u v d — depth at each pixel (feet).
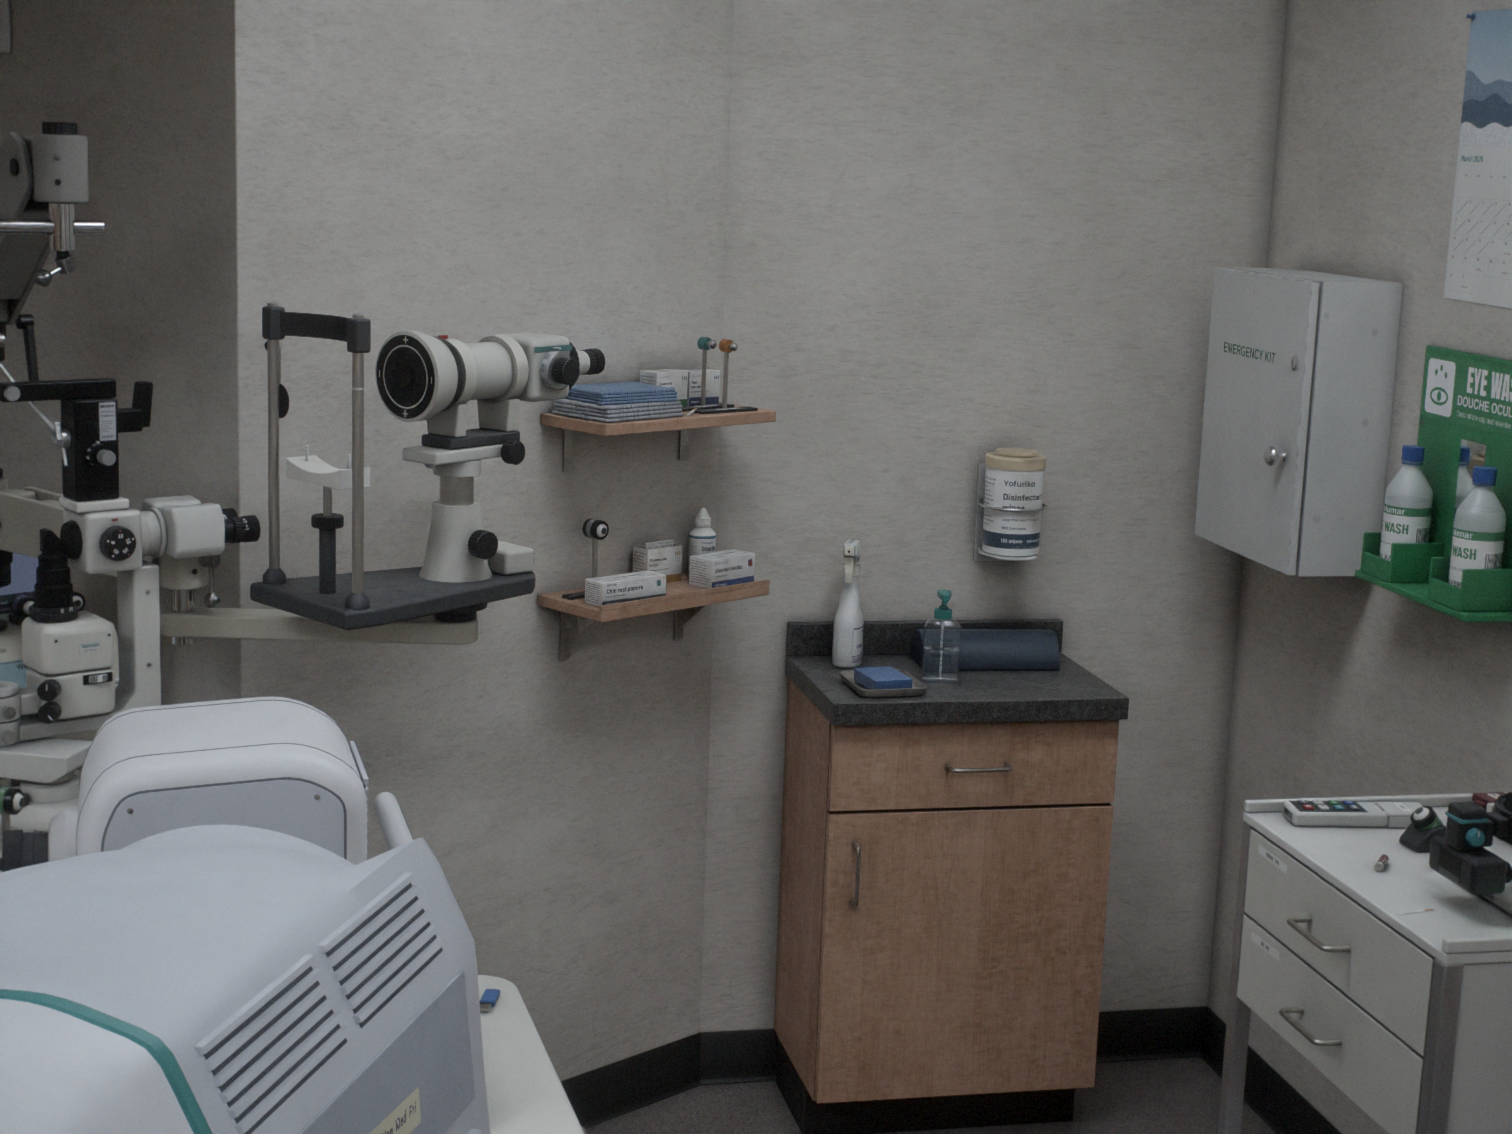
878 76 12.312
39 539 10.165
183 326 10.527
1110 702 12.076
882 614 12.936
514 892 11.961
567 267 11.523
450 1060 4.826
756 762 12.947
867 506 12.787
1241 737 13.391
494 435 10.054
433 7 10.665
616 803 12.402
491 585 9.938
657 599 11.627
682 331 12.183
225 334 10.262
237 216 10.085
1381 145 11.648
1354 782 11.975
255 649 10.527
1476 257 10.715
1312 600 12.456
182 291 10.499
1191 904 13.746
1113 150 12.688
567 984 12.356
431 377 9.585
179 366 10.594
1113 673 13.327
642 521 12.197
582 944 12.389
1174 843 13.638
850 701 11.792
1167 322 12.963
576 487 11.812
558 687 11.950
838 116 12.308
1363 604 11.865
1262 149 12.881
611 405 11.279
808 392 12.579
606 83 11.512
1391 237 11.547
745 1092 13.152
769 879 13.108
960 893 12.178
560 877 12.186
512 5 10.999
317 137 10.318
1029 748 12.098
